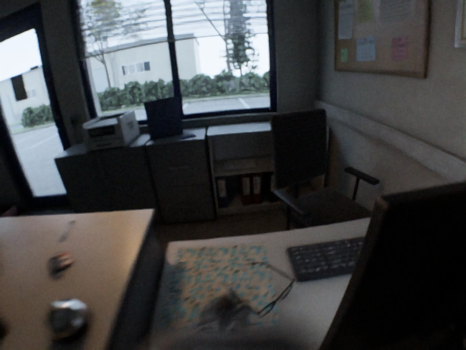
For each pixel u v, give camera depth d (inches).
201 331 2.27
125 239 20.84
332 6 56.41
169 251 28.36
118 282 15.99
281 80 77.66
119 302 14.34
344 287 21.00
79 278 16.15
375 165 51.06
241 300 19.75
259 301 20.88
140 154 68.22
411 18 30.11
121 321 13.84
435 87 29.59
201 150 69.14
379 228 6.16
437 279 7.99
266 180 87.17
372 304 7.98
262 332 2.29
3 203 91.50
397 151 42.39
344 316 8.35
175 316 19.74
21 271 16.24
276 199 83.61
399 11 32.31
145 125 81.31
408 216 5.84
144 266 21.23
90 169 69.04
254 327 2.44
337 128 68.96
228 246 28.63
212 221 81.94
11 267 16.55
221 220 82.13
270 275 23.78
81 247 19.73
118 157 68.06
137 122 83.09
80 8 61.16
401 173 41.75
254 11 67.40
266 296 21.35
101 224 23.23
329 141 76.00
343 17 51.81
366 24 43.39
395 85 39.69
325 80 71.92
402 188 41.73
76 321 11.41
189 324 2.44
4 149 80.83
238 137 84.39
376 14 39.00
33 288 14.66
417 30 29.69
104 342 11.36
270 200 83.62
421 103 33.58
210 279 23.91
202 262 26.34
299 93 80.07
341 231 29.02
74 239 20.85
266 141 85.77
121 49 69.24
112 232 21.89
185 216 79.48
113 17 63.95
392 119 42.63
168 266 25.97
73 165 67.88
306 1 65.12
